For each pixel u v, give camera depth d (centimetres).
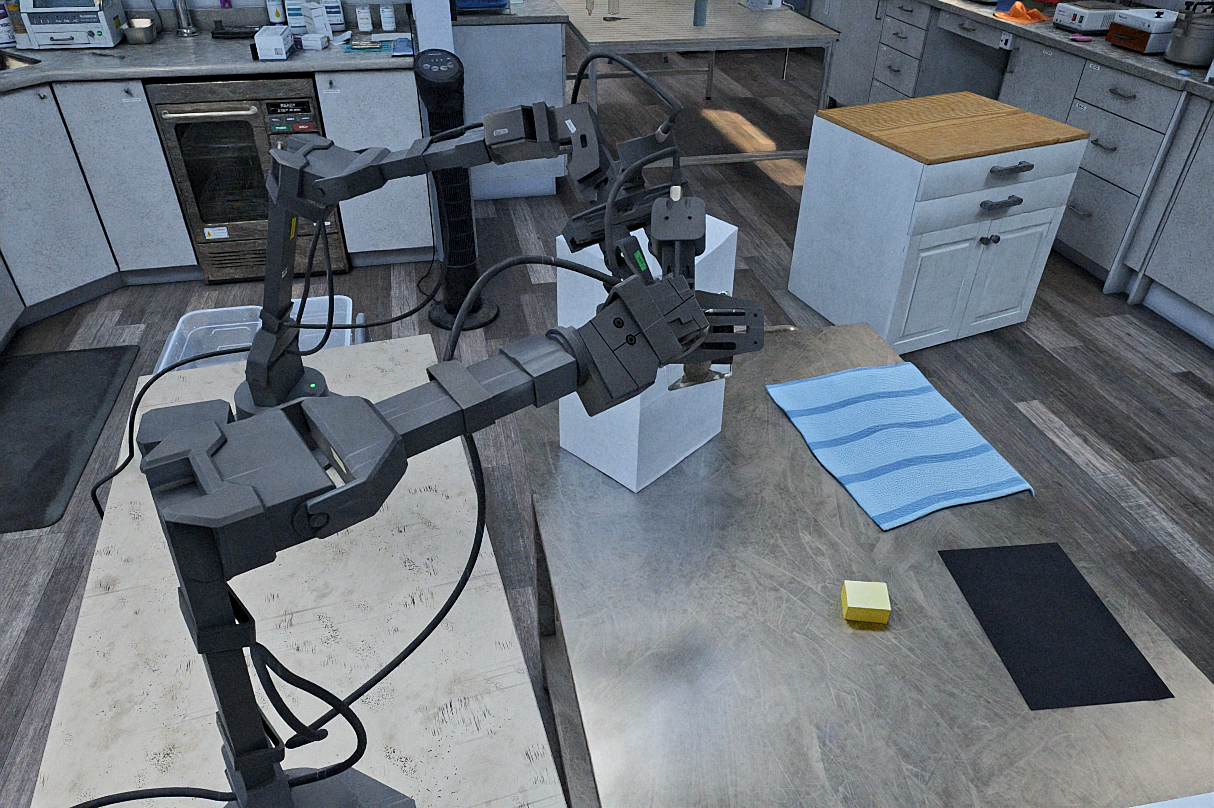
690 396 116.1
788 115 578.1
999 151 281.0
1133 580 223.8
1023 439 274.8
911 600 100.4
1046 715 87.7
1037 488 254.5
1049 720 87.2
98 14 317.5
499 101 413.8
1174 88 314.8
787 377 140.6
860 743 84.7
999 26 404.1
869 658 93.3
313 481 45.5
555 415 130.6
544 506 113.2
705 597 100.3
